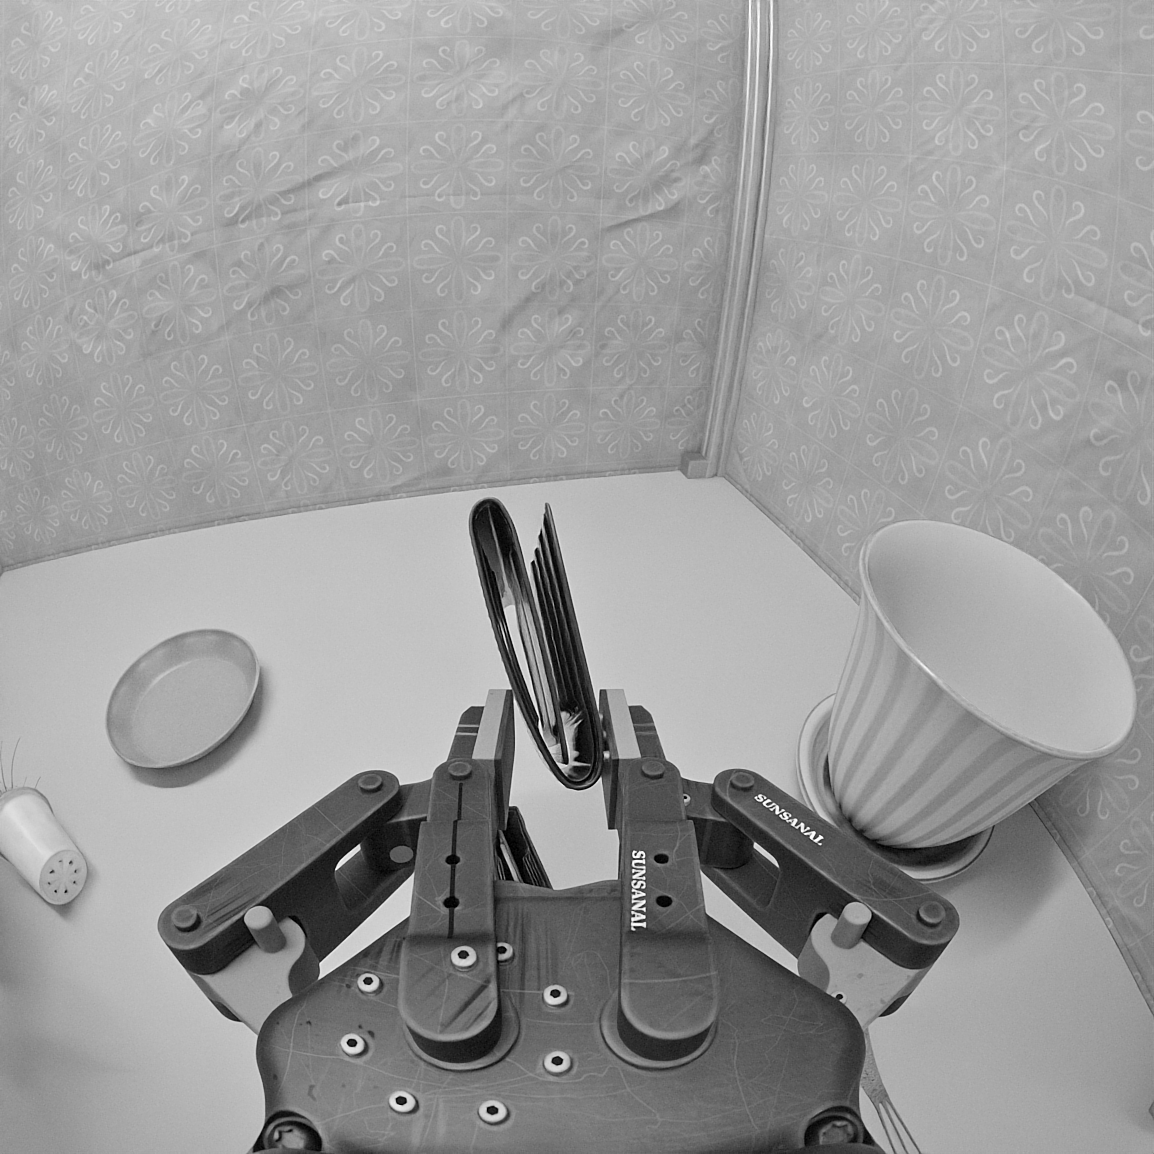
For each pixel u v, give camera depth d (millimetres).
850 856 76
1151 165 90
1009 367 278
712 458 686
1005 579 271
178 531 548
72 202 268
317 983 53
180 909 56
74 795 254
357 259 447
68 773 267
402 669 399
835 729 278
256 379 484
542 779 328
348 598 466
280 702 361
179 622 421
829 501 513
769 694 393
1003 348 279
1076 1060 103
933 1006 184
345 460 573
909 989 57
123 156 269
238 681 367
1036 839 260
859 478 464
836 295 436
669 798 96
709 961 53
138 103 236
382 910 246
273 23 243
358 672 393
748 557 549
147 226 335
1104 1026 111
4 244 241
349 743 339
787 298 507
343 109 343
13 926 146
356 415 546
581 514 606
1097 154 125
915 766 206
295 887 71
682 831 81
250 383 483
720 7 334
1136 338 165
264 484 556
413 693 381
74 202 269
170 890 225
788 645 439
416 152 396
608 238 505
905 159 295
